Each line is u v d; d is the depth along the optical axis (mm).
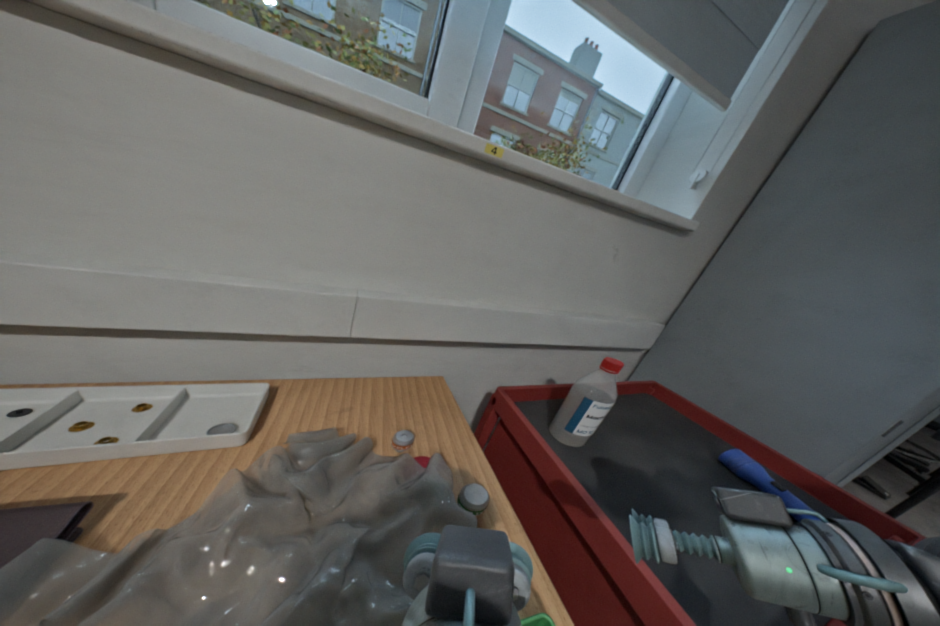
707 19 525
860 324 548
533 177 497
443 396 505
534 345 726
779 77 582
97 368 419
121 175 332
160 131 325
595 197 546
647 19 490
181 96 318
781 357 638
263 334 478
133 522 235
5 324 328
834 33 573
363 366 578
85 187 327
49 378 405
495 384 748
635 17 483
